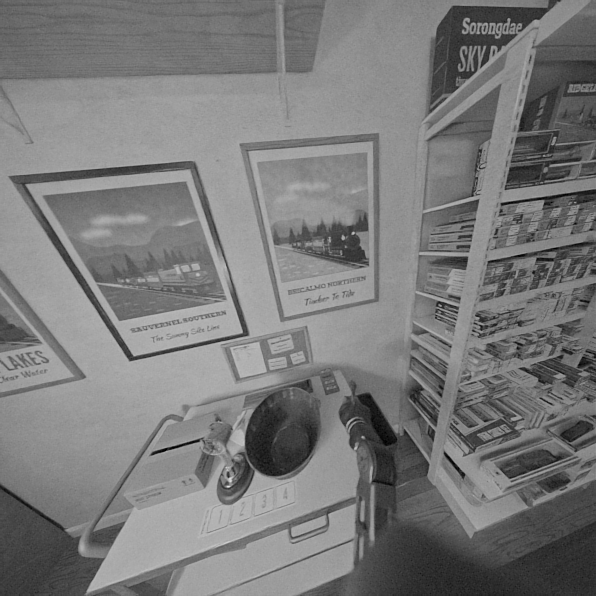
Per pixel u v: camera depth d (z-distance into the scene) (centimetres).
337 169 63.4
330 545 57.9
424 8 53.9
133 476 94.2
